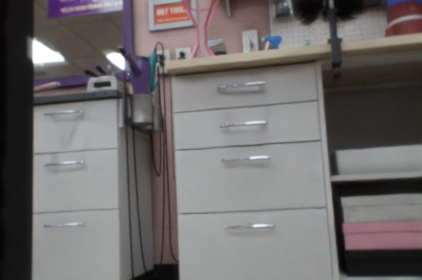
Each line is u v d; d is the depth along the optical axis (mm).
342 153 1637
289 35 2180
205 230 1630
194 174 1663
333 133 2092
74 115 1902
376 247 1571
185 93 1709
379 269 1558
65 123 1905
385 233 1571
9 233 245
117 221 1810
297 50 1580
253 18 2252
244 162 1635
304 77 1634
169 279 2162
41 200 1881
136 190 1912
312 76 1629
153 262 2191
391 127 2048
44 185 1887
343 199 1606
